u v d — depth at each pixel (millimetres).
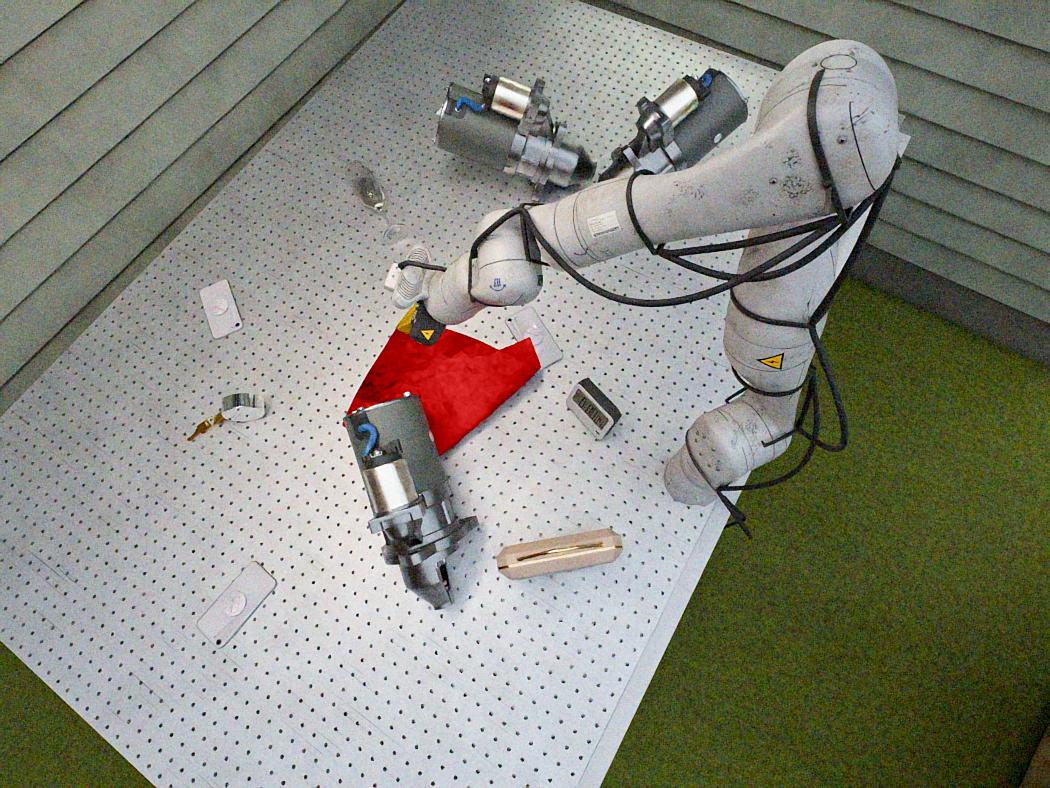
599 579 935
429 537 848
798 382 580
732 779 1565
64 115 1210
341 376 1103
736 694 1642
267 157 1330
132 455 1065
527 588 936
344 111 1373
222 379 1115
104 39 1195
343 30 1703
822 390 1976
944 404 1932
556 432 1047
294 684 901
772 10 1521
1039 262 1674
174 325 1169
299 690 898
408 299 697
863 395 1960
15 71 1102
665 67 1368
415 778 844
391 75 1413
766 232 489
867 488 1841
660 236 464
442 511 879
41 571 992
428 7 1500
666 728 1620
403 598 941
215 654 925
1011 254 1702
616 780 1579
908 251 1898
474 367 1002
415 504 782
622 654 891
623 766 1591
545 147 1131
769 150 368
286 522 1000
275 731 878
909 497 1823
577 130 1308
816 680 1644
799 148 358
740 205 406
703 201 417
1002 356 1985
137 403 1106
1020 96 1358
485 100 1055
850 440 1904
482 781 838
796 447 1905
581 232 498
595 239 494
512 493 997
